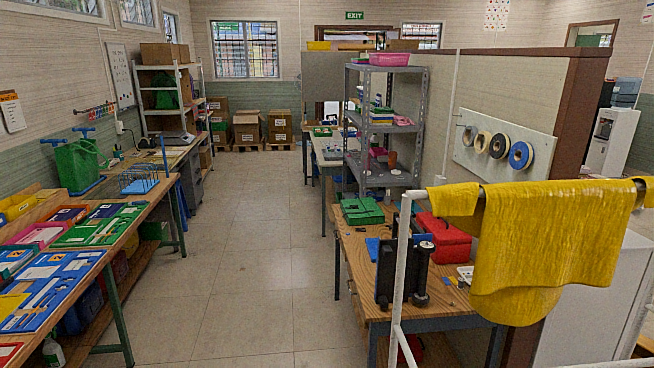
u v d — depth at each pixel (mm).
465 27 6774
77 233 1856
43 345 1762
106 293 2358
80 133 2770
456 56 1823
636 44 5056
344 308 2478
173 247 3147
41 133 2332
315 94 4370
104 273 1785
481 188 893
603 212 929
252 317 2392
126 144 3551
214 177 5038
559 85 1159
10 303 1349
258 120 6237
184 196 3662
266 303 2525
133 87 3762
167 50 3725
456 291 1490
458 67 1831
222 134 6212
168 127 4489
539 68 1247
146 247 2923
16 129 2079
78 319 2008
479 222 959
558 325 1468
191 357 2078
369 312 1368
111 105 3276
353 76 4346
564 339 1501
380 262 1344
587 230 947
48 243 1798
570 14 6200
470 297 1084
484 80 1596
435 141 2151
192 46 6228
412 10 6563
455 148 1867
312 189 4612
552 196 894
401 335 965
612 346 1550
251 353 2107
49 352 1758
